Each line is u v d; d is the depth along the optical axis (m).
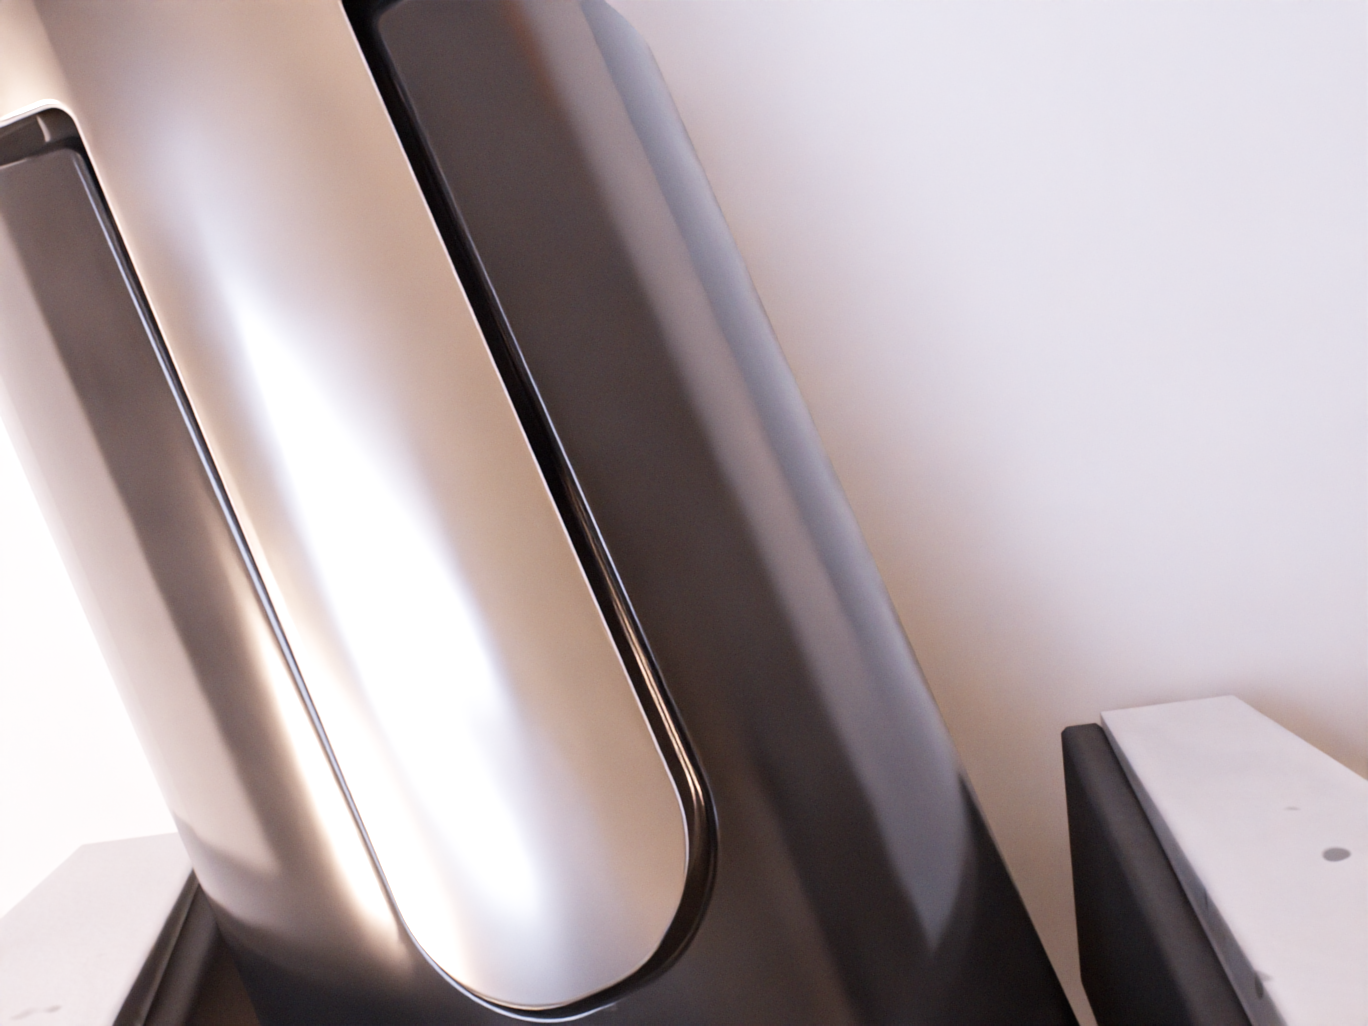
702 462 0.084
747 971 0.080
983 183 0.112
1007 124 0.112
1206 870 0.085
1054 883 0.113
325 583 0.077
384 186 0.078
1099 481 0.112
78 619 0.113
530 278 0.081
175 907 0.096
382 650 0.076
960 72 0.112
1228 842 0.087
